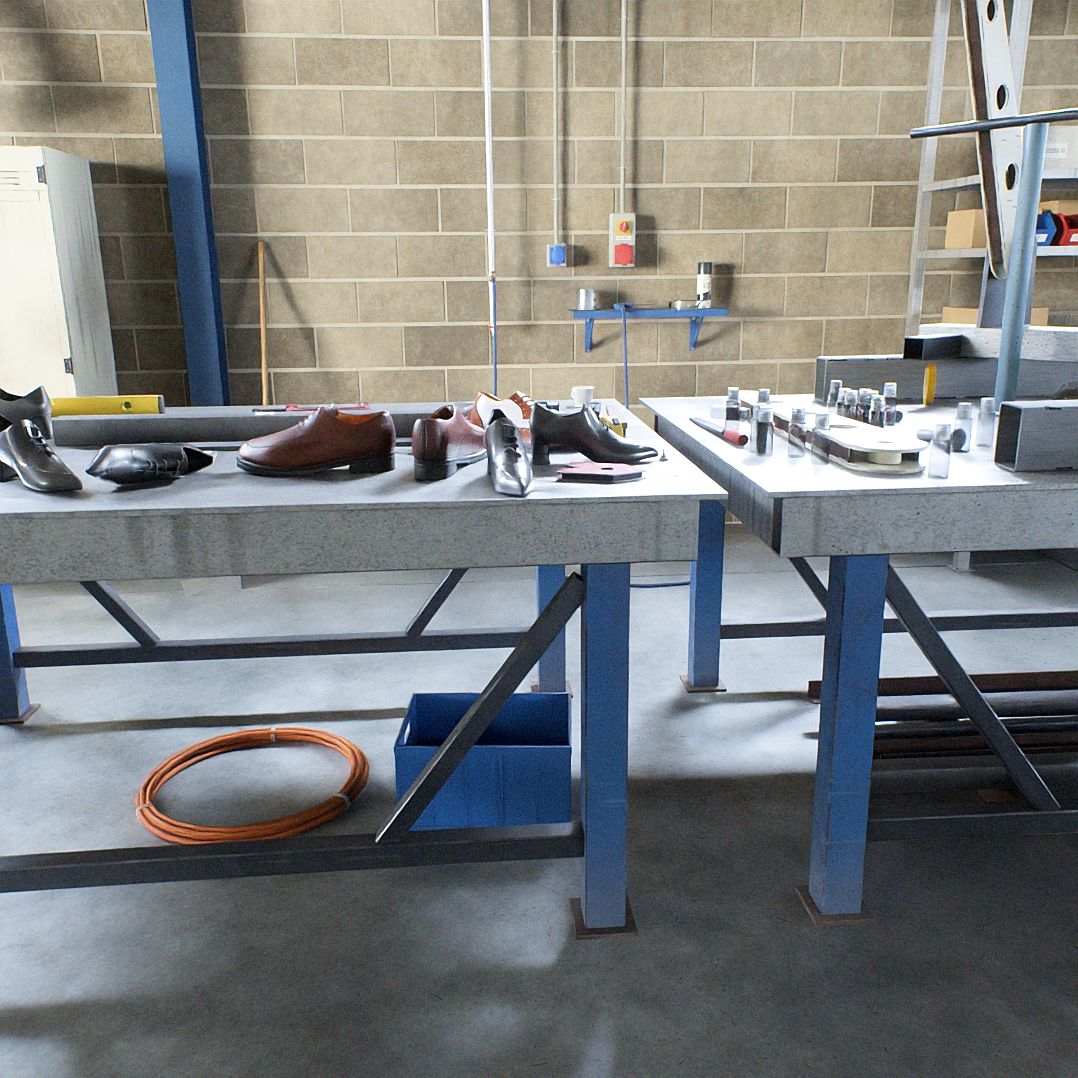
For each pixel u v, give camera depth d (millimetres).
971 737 2503
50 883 1869
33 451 1791
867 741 1918
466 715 1883
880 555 1822
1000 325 2814
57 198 3997
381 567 1750
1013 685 2883
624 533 1771
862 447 1879
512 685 1850
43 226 3944
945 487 1756
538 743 2576
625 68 4430
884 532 1811
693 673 3078
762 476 1855
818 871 2020
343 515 1721
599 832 1921
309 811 2353
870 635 1861
